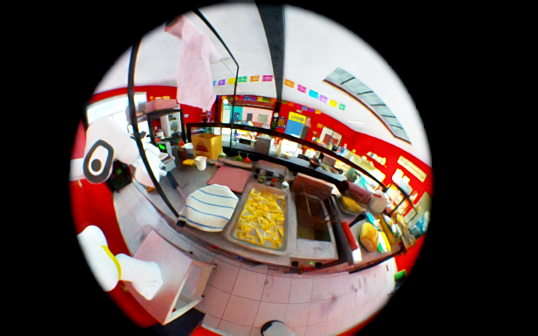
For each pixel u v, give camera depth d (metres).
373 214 0.471
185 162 0.639
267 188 0.544
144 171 0.164
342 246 0.334
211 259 0.868
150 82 0.809
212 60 0.174
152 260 0.246
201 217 0.291
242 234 0.334
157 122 1.906
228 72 1.491
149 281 0.132
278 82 1.520
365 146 2.376
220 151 0.832
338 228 0.429
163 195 0.214
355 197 0.548
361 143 2.627
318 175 0.765
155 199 0.363
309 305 0.430
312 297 0.510
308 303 0.456
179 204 0.384
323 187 0.587
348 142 3.560
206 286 0.602
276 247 0.304
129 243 0.537
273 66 0.886
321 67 0.608
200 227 0.273
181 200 0.405
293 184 0.654
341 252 0.325
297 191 0.678
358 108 1.086
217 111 4.750
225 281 0.696
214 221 0.293
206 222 0.284
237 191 0.502
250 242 0.309
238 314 0.402
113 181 0.871
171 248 0.346
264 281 0.741
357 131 2.786
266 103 4.641
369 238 0.234
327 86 1.085
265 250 0.273
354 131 3.037
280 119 4.293
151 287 0.128
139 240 0.666
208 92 0.215
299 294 0.579
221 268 0.809
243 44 0.495
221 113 4.844
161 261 0.268
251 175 0.666
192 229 0.311
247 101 4.816
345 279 0.565
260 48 0.574
